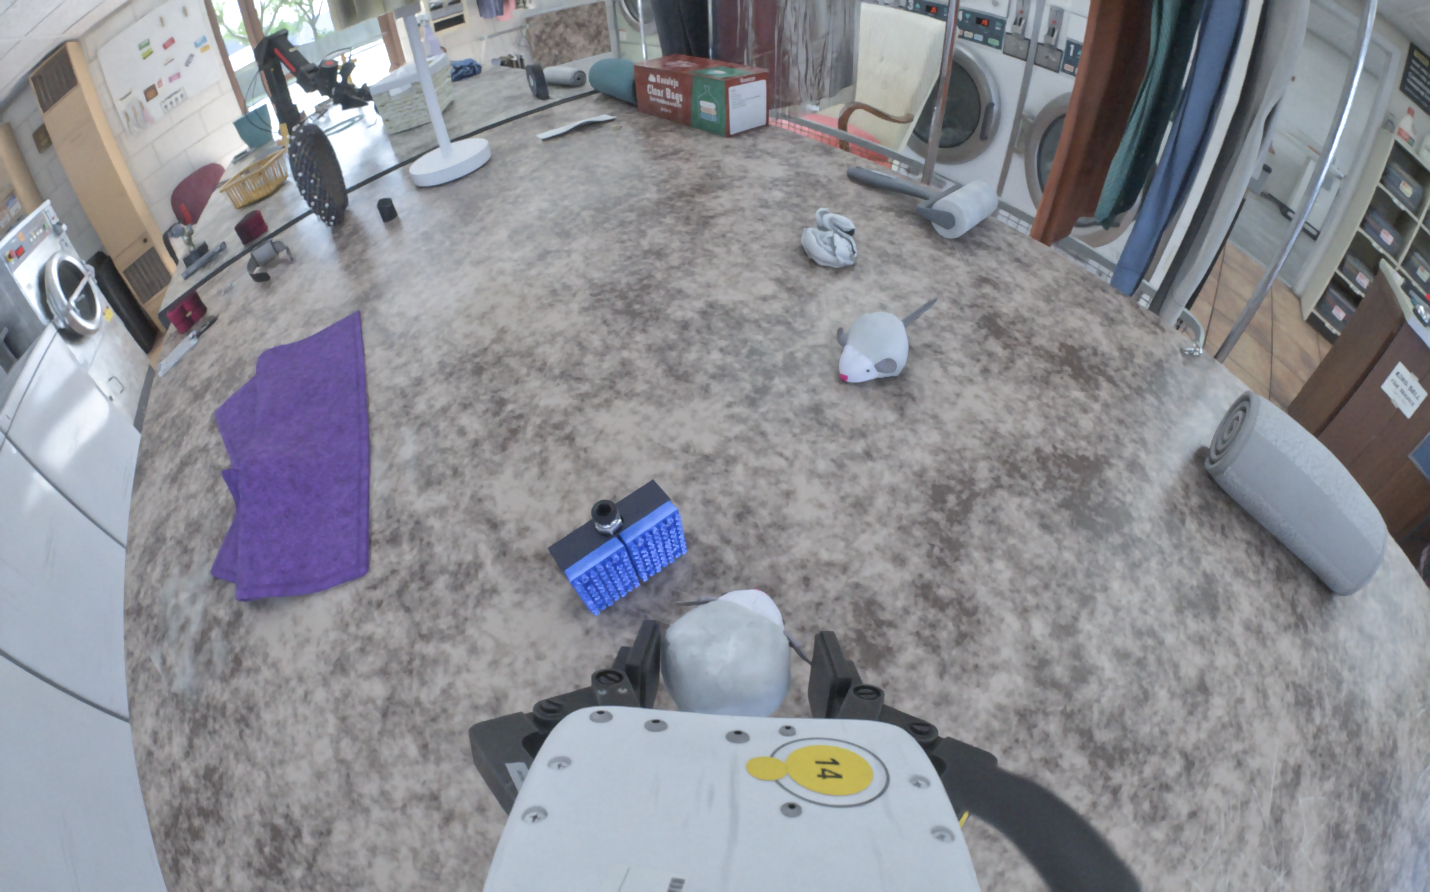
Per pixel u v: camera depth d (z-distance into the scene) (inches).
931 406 15.28
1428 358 20.56
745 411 15.51
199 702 9.40
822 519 13.09
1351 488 8.04
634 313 18.75
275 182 38.40
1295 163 112.13
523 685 10.66
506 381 16.90
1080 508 12.61
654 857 2.86
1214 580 10.47
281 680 10.27
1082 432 14.29
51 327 34.24
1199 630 9.68
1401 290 24.82
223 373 19.03
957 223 20.66
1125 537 11.84
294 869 7.05
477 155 29.57
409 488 14.27
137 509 13.88
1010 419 14.79
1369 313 33.73
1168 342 16.95
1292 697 7.47
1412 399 24.49
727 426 15.18
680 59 31.84
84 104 43.21
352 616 11.63
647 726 4.62
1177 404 14.78
